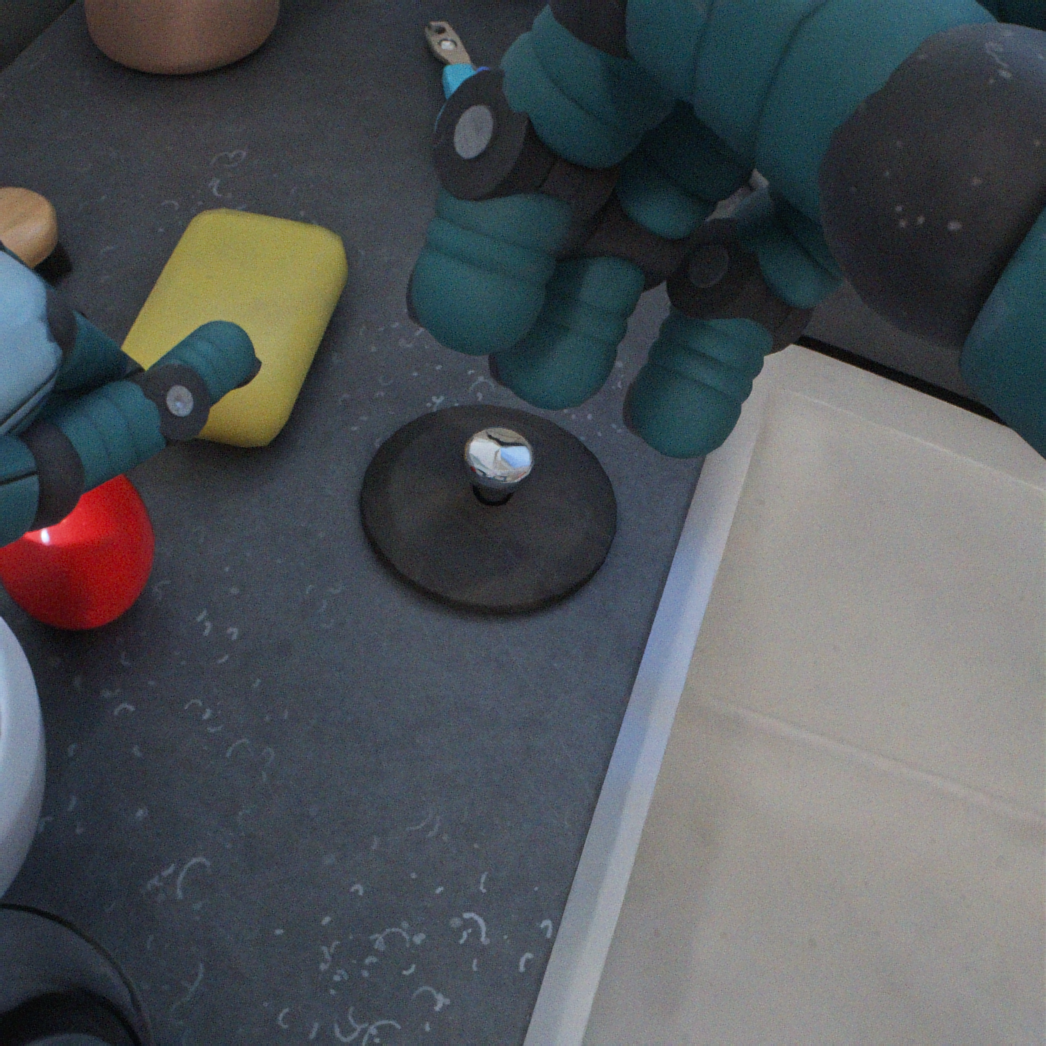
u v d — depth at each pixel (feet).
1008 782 2.207
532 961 1.037
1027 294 0.185
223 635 1.081
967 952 2.154
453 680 1.114
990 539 1.668
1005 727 2.058
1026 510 1.599
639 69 0.288
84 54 1.327
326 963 0.998
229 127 1.319
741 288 0.389
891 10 0.186
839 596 1.866
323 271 1.155
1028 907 2.214
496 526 1.149
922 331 0.214
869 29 0.186
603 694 1.143
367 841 1.043
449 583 1.126
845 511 1.695
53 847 0.980
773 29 0.194
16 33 1.429
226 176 1.287
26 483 0.578
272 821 1.030
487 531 1.145
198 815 1.018
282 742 1.057
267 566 1.115
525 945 1.041
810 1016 2.047
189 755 1.034
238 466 1.148
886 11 0.186
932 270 0.195
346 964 1.001
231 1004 0.969
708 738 2.193
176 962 0.970
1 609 1.042
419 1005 1.003
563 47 0.287
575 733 1.122
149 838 1.001
